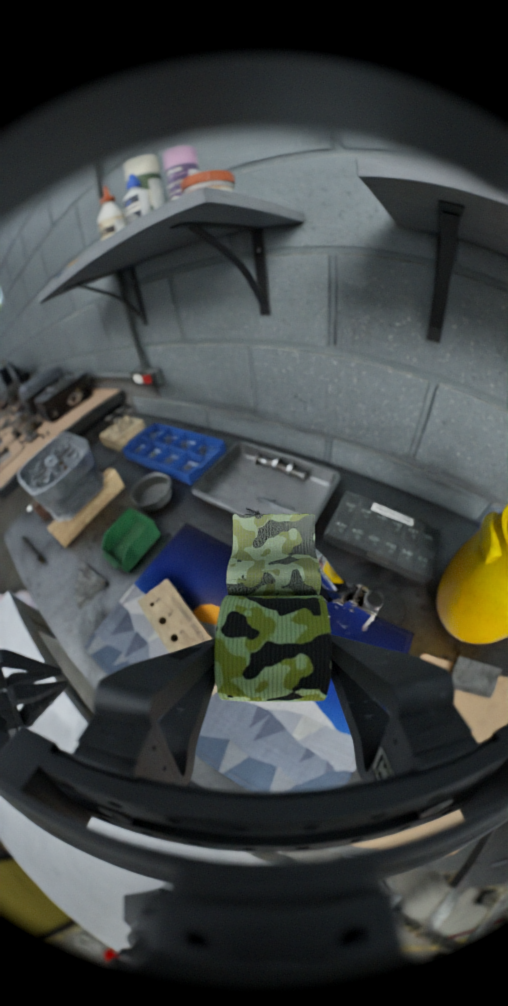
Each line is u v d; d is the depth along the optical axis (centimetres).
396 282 27.8
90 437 148.6
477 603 27.3
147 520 52.5
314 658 10.1
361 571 45.9
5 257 50.4
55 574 50.8
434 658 33.9
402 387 41.4
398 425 47.4
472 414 36.0
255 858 16.5
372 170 6.8
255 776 26.7
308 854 53.3
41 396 82.5
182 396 76.4
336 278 32.6
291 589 13.6
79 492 53.4
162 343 63.8
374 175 7.1
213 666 11.2
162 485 63.0
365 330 37.4
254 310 44.8
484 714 25.7
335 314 38.1
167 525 56.7
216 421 77.0
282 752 28.9
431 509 52.7
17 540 59.0
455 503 50.9
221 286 43.1
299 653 10.2
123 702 5.7
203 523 56.1
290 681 10.0
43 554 54.8
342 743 28.7
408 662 7.1
